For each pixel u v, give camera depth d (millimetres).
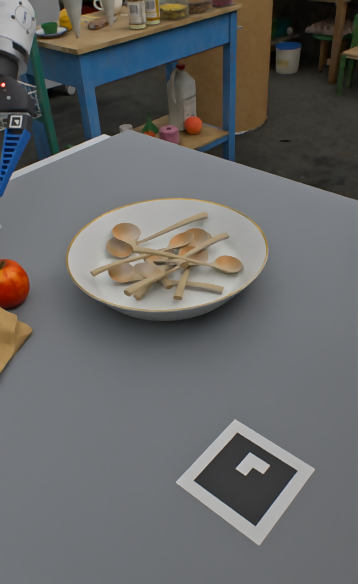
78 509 485
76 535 466
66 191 991
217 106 2871
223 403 576
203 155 1093
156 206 838
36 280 771
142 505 486
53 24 1895
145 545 456
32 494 500
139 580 434
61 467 521
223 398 581
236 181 993
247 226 778
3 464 527
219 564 441
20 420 570
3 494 501
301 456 519
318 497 484
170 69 2582
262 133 2995
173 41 2035
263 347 641
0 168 749
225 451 527
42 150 2216
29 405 586
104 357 640
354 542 451
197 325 678
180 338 660
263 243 732
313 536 456
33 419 570
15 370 629
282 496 487
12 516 483
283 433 541
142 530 467
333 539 453
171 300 703
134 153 1116
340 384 590
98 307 716
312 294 718
